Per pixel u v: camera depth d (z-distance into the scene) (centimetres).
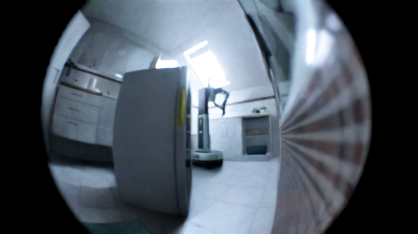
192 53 225.1
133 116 49.7
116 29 105.9
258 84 228.2
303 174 10.7
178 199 44.1
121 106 50.2
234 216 39.9
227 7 112.7
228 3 103.8
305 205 5.7
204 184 91.9
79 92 52.0
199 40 189.0
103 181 49.2
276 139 190.2
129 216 27.0
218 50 197.2
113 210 24.7
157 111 51.1
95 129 70.1
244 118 222.3
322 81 5.2
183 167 46.6
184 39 191.8
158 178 44.3
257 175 103.9
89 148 79.6
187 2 102.3
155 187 42.9
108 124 85.1
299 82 11.9
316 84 6.7
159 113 51.0
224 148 212.9
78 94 49.5
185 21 144.4
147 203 39.9
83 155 67.4
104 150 101.3
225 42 179.0
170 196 42.5
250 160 182.8
